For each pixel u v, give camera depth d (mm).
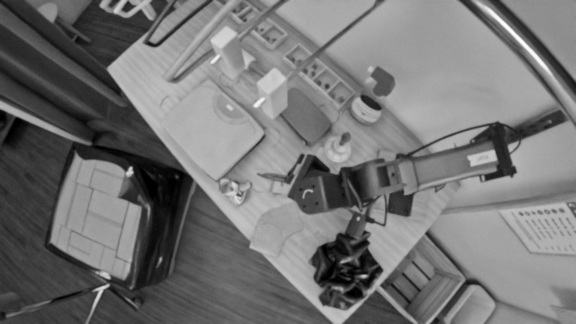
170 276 1579
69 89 1259
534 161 518
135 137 1756
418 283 1566
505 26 164
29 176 1694
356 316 1539
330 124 860
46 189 1676
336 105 874
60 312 1498
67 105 1400
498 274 1037
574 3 251
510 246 822
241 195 803
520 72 415
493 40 419
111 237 1180
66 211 1199
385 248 808
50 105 1204
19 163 1714
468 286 1287
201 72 921
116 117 1786
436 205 834
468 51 486
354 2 640
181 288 1566
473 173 414
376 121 888
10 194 1662
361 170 468
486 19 172
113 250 1169
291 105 866
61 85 1190
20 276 1535
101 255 1162
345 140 730
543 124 426
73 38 1755
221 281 1580
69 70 1143
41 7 1495
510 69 430
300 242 812
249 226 820
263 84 231
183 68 925
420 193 825
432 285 1499
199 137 828
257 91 906
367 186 458
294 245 810
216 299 1556
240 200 807
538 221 609
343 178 488
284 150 867
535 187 562
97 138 1755
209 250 1616
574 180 440
